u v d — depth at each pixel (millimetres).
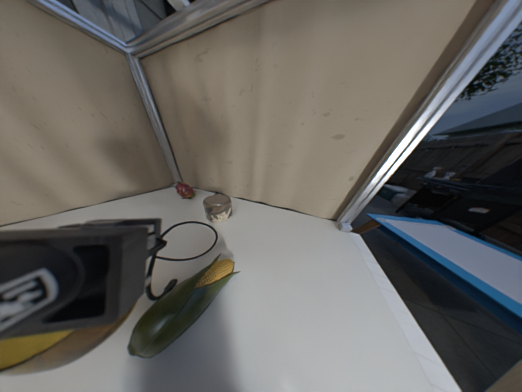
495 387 419
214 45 311
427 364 135
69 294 62
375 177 285
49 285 54
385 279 229
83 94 353
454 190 1298
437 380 126
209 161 542
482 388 466
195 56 347
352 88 253
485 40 159
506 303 425
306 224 391
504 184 1363
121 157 466
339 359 134
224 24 280
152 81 440
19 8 256
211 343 140
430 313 688
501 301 430
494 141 1597
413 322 170
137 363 124
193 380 117
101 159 424
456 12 173
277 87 307
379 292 204
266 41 268
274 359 132
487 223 1264
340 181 348
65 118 342
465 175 1797
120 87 415
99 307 70
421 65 205
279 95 314
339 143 308
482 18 164
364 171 319
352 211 351
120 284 67
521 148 1418
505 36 153
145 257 83
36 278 52
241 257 256
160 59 391
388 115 248
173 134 538
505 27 151
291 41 256
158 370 121
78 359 125
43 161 330
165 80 423
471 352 554
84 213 381
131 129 472
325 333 153
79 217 359
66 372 117
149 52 378
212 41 309
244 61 306
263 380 119
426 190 1691
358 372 127
